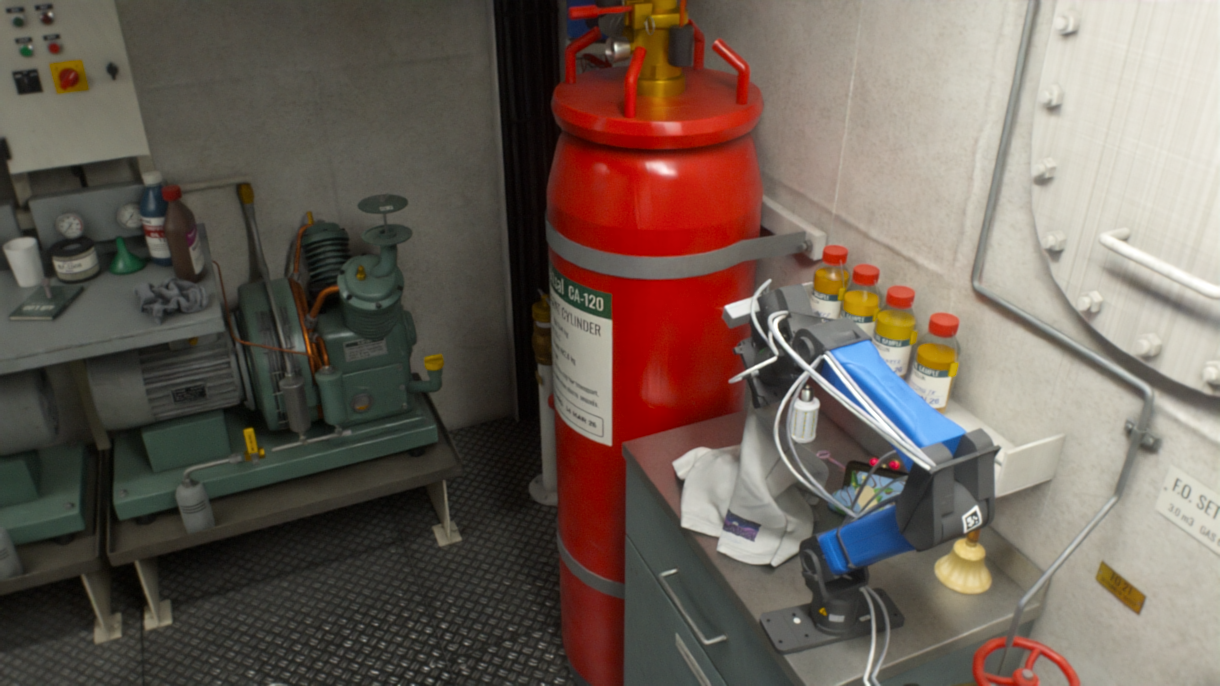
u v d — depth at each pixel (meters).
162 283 2.165
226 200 2.613
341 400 2.409
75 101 2.084
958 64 1.328
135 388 2.339
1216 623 1.119
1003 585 1.419
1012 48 1.234
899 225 1.513
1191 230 1.021
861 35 1.505
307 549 2.767
